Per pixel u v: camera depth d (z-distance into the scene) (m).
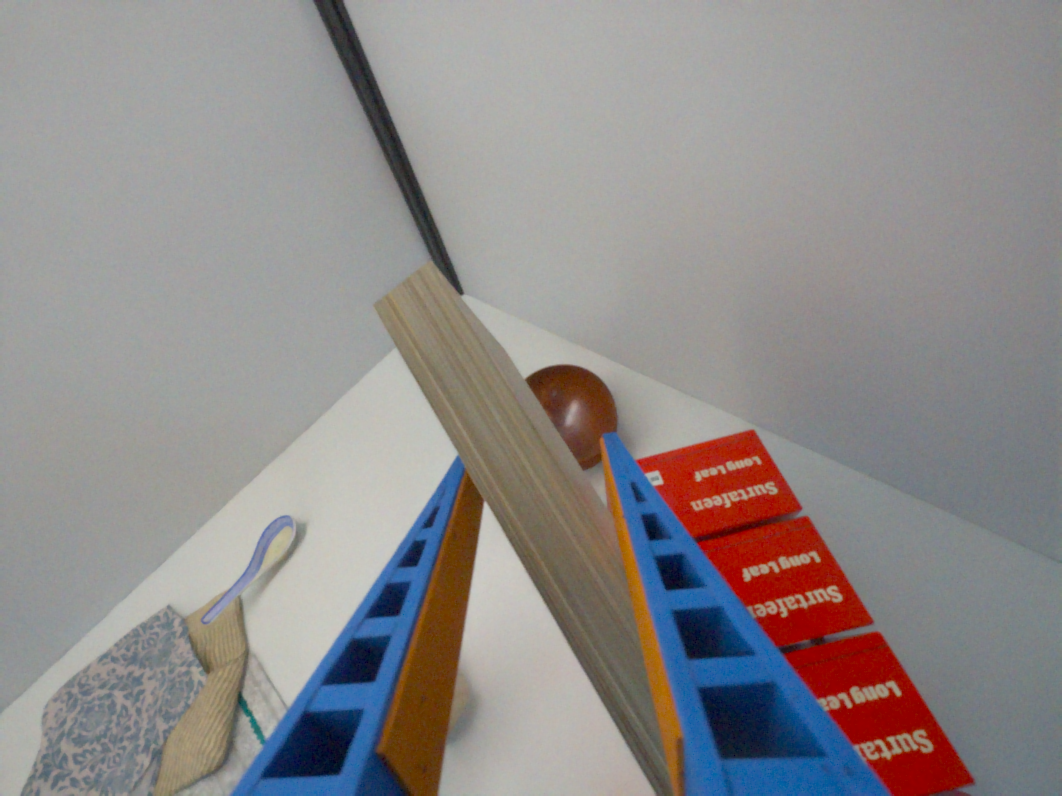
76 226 0.335
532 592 0.410
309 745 0.061
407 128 0.465
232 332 0.460
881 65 0.200
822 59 0.211
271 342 0.498
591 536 0.102
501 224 0.485
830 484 0.408
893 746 0.208
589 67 0.288
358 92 0.443
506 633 0.394
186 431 0.469
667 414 0.487
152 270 0.384
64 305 0.350
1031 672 0.307
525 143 0.374
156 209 0.367
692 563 0.071
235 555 0.502
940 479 0.354
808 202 0.263
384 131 0.469
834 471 0.414
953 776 0.198
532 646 0.384
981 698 0.305
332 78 0.425
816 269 0.291
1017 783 0.280
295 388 0.550
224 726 0.382
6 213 0.306
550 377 0.492
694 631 0.066
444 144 0.445
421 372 0.115
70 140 0.313
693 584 0.072
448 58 0.359
